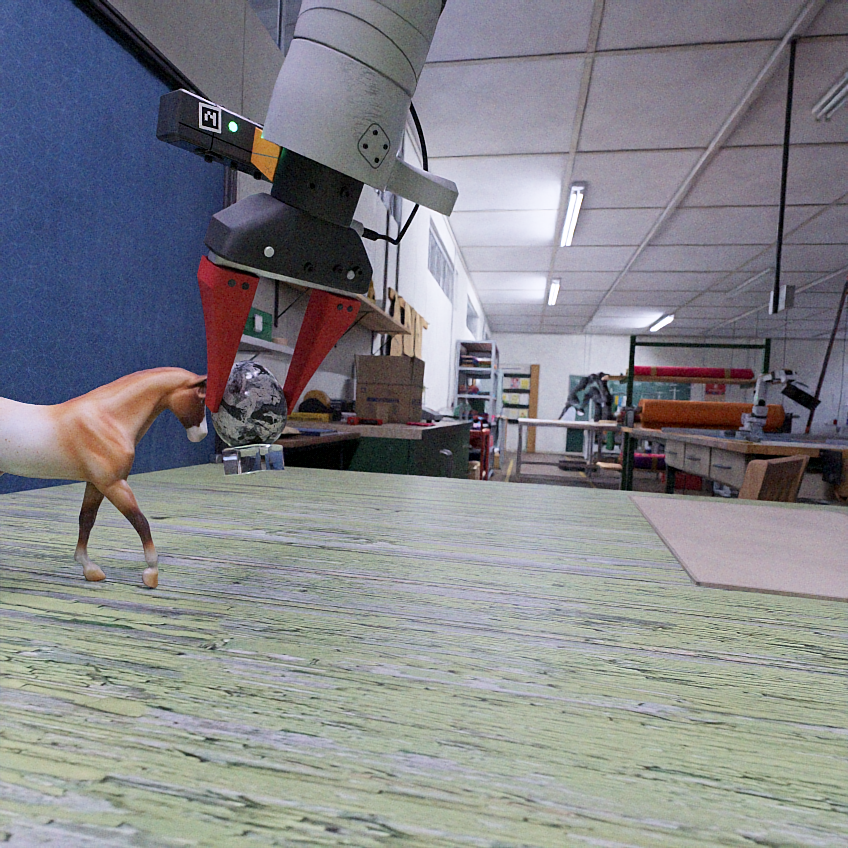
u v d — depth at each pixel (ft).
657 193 16.139
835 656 1.038
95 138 2.616
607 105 11.711
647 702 0.837
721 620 1.199
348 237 1.103
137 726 0.715
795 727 0.786
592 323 39.107
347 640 1.007
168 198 3.143
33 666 0.858
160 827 0.549
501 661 0.951
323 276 1.112
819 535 2.137
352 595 1.247
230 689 0.817
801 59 9.954
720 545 1.881
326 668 0.896
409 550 1.665
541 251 22.417
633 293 29.152
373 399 7.608
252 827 0.555
